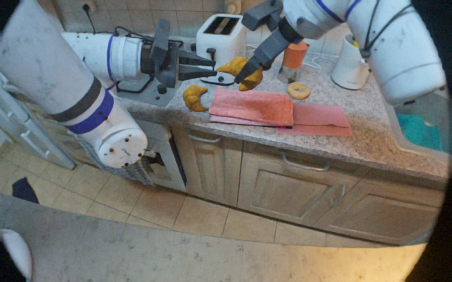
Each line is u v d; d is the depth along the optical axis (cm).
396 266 36.7
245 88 46.2
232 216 138.6
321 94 77.6
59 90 26.4
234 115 66.7
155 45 36.7
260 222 135.2
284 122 64.3
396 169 56.8
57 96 26.7
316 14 28.8
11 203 49.8
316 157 70.5
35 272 38.6
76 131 33.0
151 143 89.1
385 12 20.2
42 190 155.4
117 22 117.2
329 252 40.6
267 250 41.8
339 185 78.1
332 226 109.4
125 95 81.4
